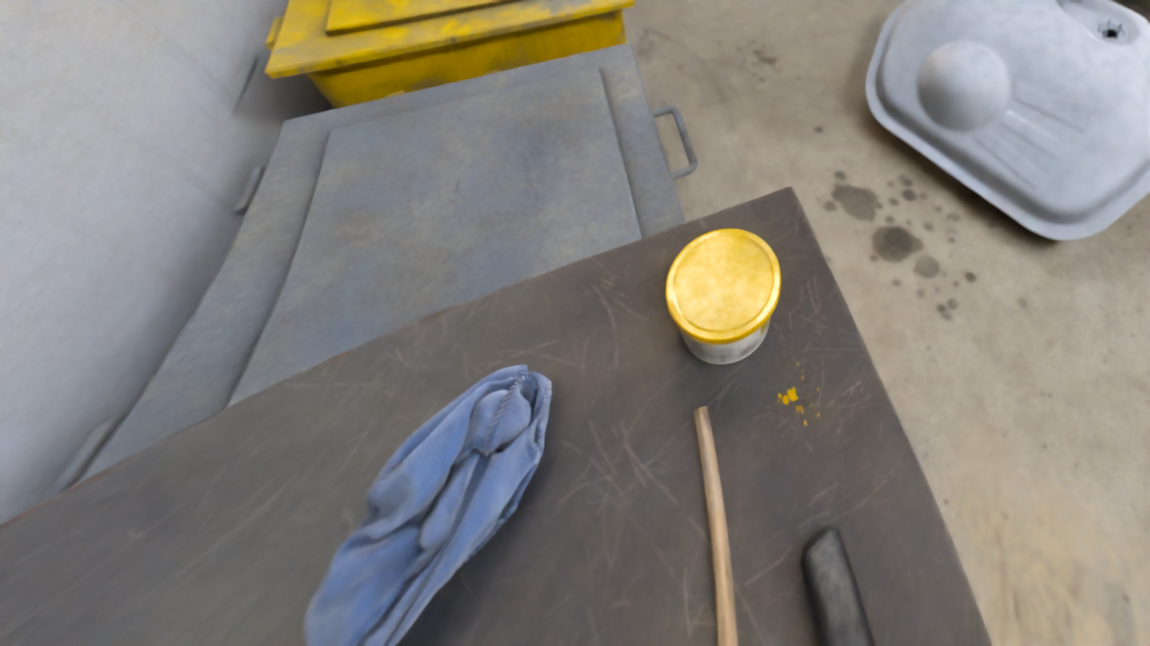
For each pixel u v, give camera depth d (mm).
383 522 409
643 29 2013
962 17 1663
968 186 1556
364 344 514
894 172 1666
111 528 466
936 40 1663
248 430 485
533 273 746
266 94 1040
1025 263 1500
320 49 927
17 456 732
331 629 403
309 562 441
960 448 1201
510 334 520
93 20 825
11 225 724
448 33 971
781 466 466
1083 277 1486
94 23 825
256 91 1019
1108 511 1164
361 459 467
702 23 2058
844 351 529
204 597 441
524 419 438
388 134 880
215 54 960
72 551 463
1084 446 1226
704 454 458
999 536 1119
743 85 1861
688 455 466
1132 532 1152
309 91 1165
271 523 454
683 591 421
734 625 406
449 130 892
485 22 996
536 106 937
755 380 507
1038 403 1271
